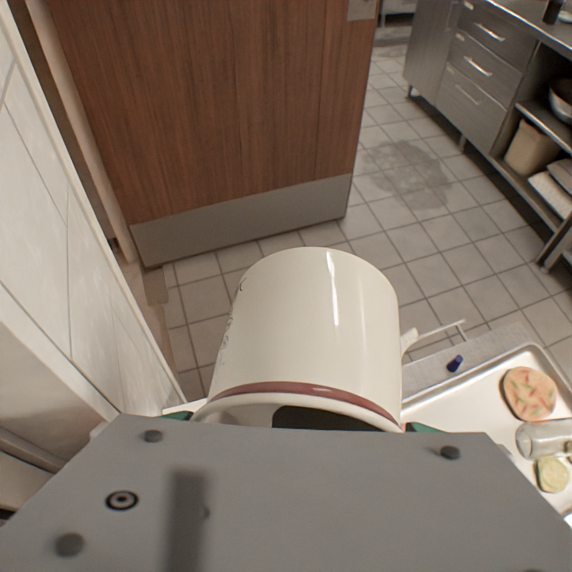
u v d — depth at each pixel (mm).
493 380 626
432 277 1784
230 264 1880
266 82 1319
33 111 240
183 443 123
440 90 2247
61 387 196
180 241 1795
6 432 217
